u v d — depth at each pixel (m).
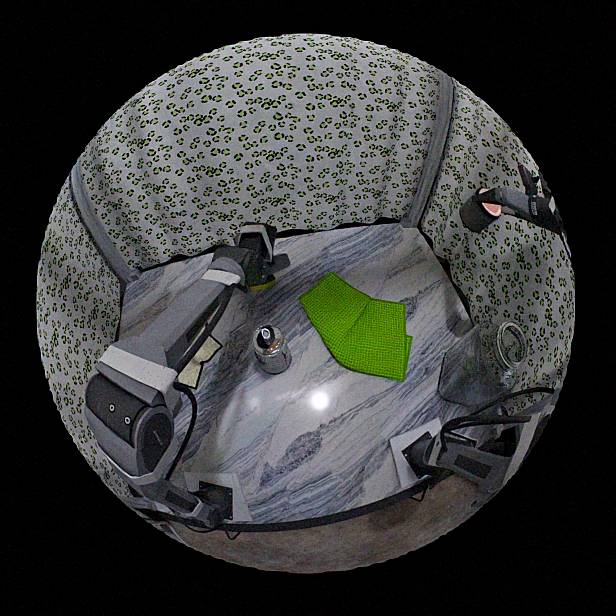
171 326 0.215
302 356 0.568
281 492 0.406
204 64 0.233
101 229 0.489
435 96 0.387
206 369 0.548
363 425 0.484
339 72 0.338
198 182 0.539
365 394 0.521
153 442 0.144
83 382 0.358
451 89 0.302
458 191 0.543
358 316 0.600
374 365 0.542
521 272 0.385
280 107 0.425
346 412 0.501
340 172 0.609
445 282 0.676
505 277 0.449
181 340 0.217
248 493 0.400
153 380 0.157
